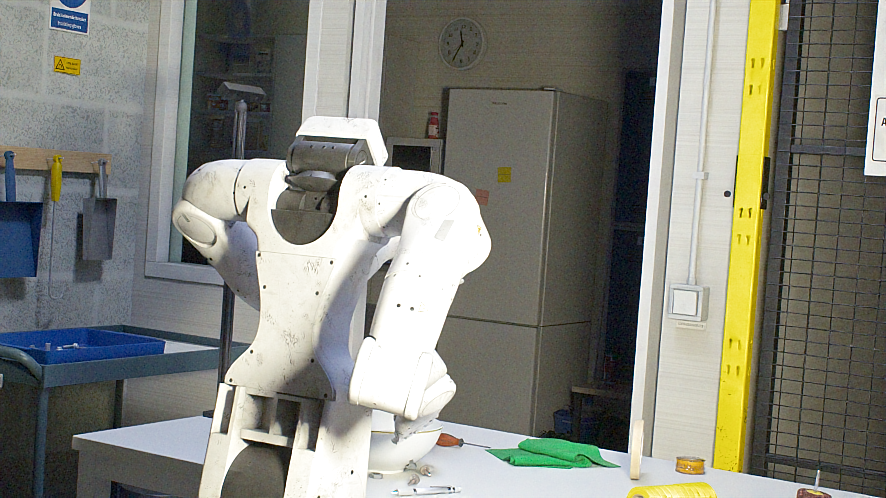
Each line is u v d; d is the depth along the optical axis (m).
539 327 6.825
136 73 4.123
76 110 3.930
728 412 3.137
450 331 7.017
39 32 3.789
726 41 3.210
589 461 2.765
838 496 2.659
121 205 4.115
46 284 3.888
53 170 3.791
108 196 4.066
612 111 7.255
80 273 3.996
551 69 7.441
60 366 3.148
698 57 3.245
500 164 6.864
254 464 1.967
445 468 2.662
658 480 2.691
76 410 4.028
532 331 6.773
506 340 6.848
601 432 7.293
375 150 2.036
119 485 4.208
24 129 3.773
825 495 2.414
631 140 6.659
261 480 1.943
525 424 6.794
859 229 4.108
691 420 3.256
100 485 2.726
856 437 4.290
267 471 1.949
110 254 3.999
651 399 3.354
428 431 2.540
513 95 6.825
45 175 3.851
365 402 1.720
